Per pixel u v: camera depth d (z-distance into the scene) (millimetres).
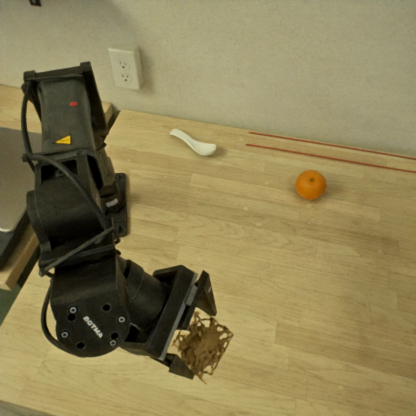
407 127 995
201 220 916
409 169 1007
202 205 942
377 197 955
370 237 888
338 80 937
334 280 827
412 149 1044
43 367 727
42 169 383
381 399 696
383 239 885
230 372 720
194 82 1039
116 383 710
